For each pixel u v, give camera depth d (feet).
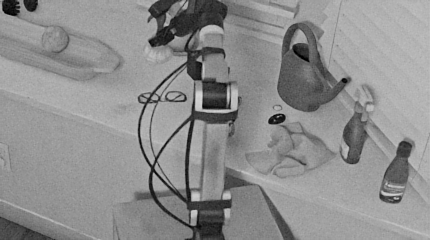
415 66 6.165
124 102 7.118
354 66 7.102
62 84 7.294
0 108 7.452
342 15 7.166
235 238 5.834
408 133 6.365
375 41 6.599
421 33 5.974
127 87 7.325
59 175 7.626
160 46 6.149
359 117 6.360
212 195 5.333
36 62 7.385
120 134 6.808
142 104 7.111
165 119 6.942
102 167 7.267
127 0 8.785
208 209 5.360
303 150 6.378
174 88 7.365
